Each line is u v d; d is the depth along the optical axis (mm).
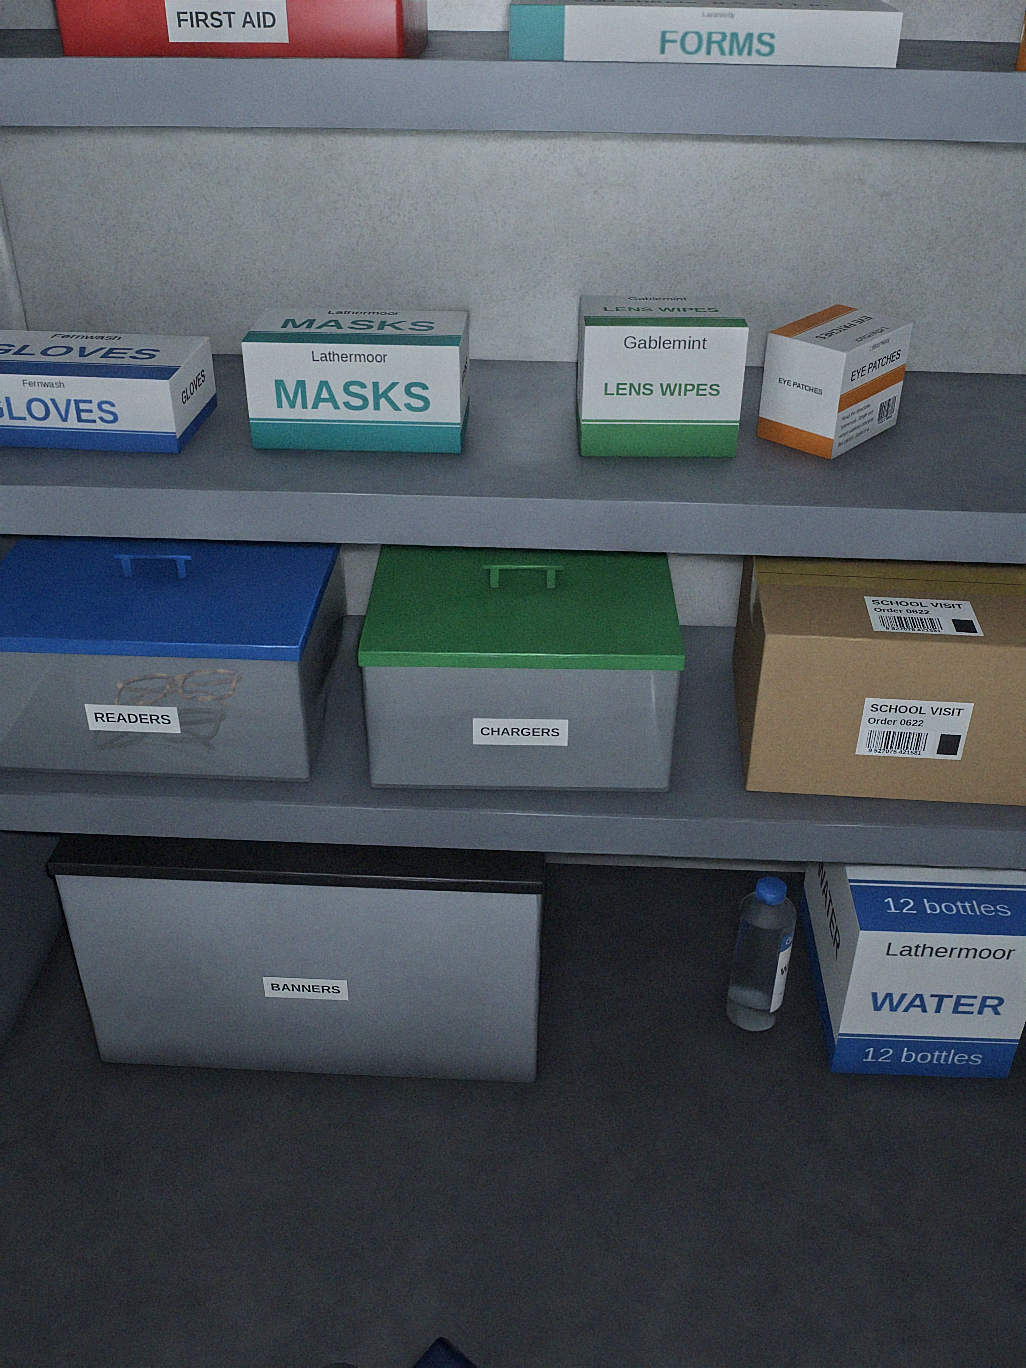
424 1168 1358
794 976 1593
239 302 1371
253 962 1371
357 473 1136
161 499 1053
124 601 1268
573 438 1206
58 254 1352
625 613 1255
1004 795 1260
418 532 1058
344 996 1391
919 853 1214
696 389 1137
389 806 1219
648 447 1167
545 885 1730
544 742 1247
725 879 1742
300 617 1244
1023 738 1223
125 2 948
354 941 1347
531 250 1327
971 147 1252
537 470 1144
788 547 1049
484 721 1235
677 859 1756
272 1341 1197
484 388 1315
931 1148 1382
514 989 1373
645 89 869
